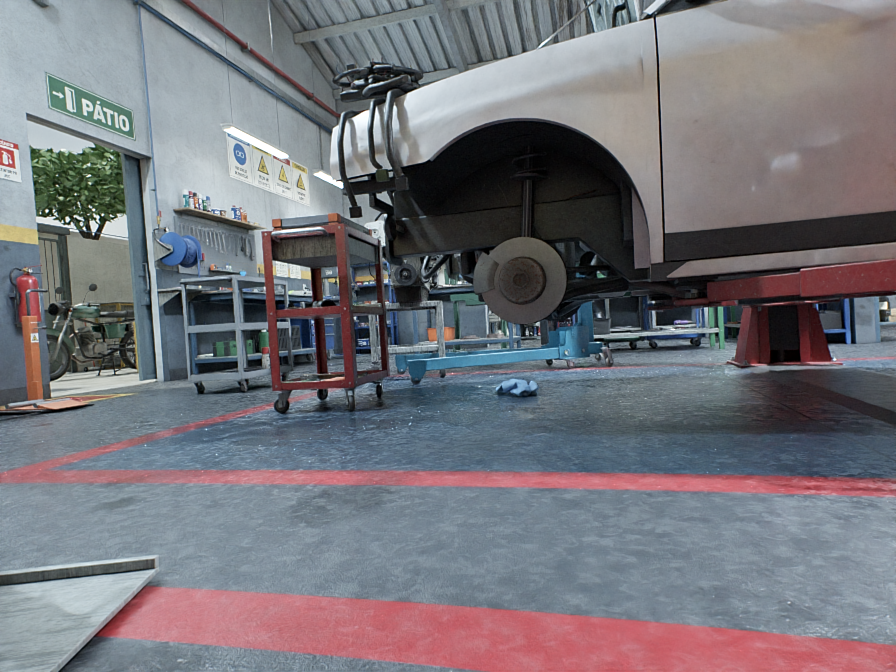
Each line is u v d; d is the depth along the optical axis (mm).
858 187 1691
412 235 2424
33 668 696
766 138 1716
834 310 5510
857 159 1674
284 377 4741
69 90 5137
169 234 5891
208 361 6232
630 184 1955
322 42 9117
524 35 8978
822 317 5507
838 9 1651
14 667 702
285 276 8304
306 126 9168
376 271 3409
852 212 1704
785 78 1687
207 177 6806
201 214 6493
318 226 2842
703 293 1933
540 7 8399
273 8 8445
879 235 1695
